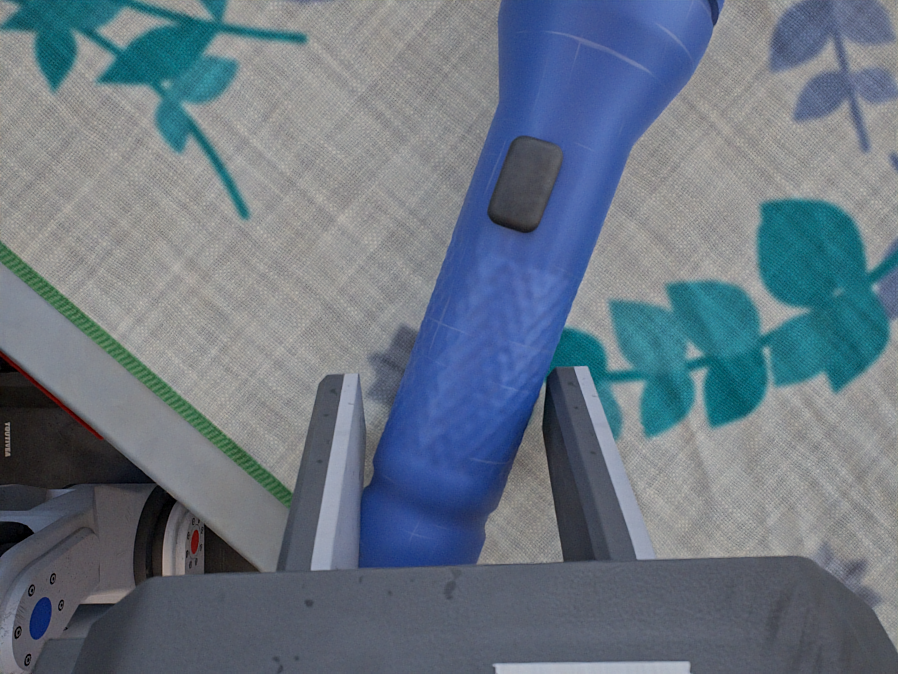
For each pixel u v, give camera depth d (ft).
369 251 0.549
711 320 0.559
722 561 0.307
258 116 0.542
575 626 0.285
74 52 0.536
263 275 0.548
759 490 0.566
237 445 0.553
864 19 0.551
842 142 0.555
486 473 0.463
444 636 0.282
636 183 0.552
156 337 0.548
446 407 0.453
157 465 0.557
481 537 0.491
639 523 0.370
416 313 0.552
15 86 0.536
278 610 0.292
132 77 0.538
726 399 0.562
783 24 0.549
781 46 0.550
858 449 0.567
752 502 0.566
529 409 0.480
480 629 0.284
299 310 0.550
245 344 0.550
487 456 0.460
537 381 0.471
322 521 0.376
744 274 0.558
